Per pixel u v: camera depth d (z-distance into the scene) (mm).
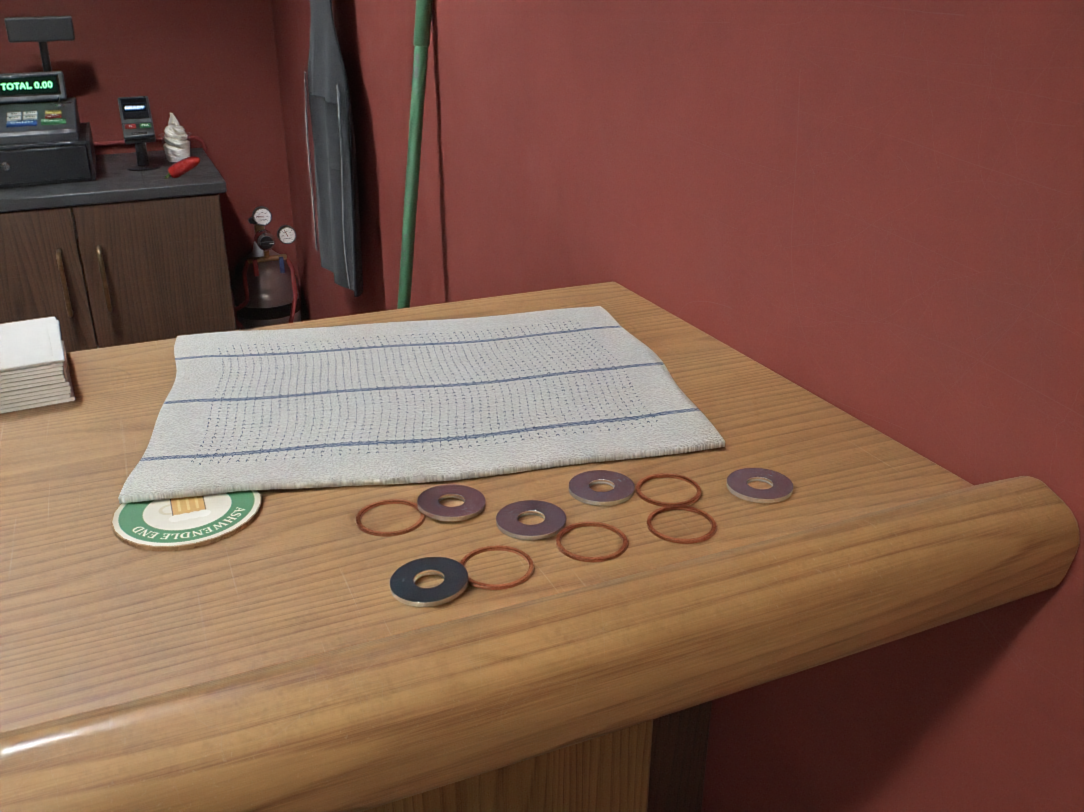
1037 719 637
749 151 832
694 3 872
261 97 3031
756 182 831
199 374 826
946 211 641
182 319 2561
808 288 789
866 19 679
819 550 529
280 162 3128
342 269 2170
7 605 525
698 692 493
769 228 824
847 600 514
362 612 521
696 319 958
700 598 493
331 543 585
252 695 420
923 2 629
